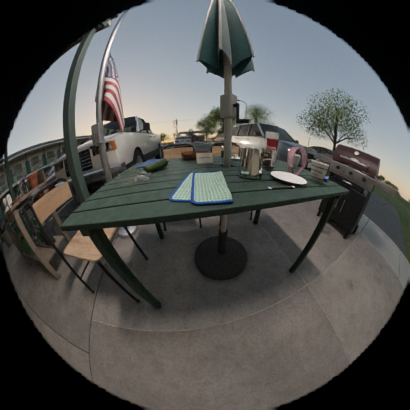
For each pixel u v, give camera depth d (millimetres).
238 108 434
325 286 580
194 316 564
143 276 784
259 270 847
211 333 467
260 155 372
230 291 717
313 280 667
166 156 1296
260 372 198
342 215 986
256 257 960
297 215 1475
